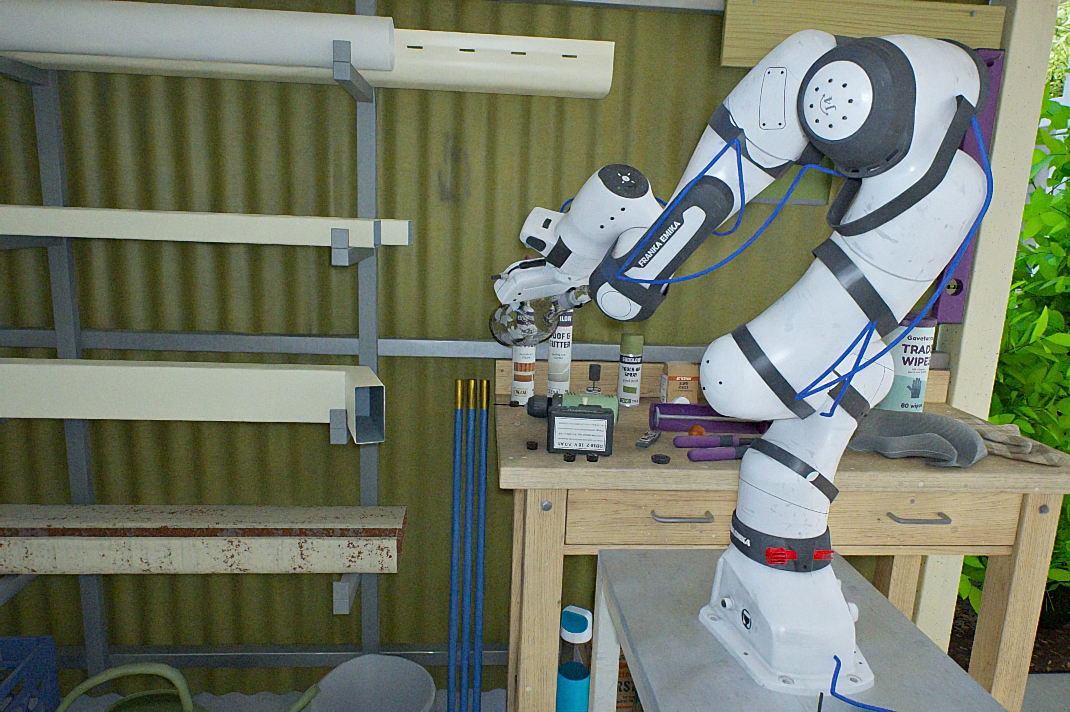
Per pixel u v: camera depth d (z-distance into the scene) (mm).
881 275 701
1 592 1330
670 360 1675
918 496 1299
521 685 1309
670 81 1590
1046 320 2038
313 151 1580
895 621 938
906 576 1732
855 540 1308
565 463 1200
